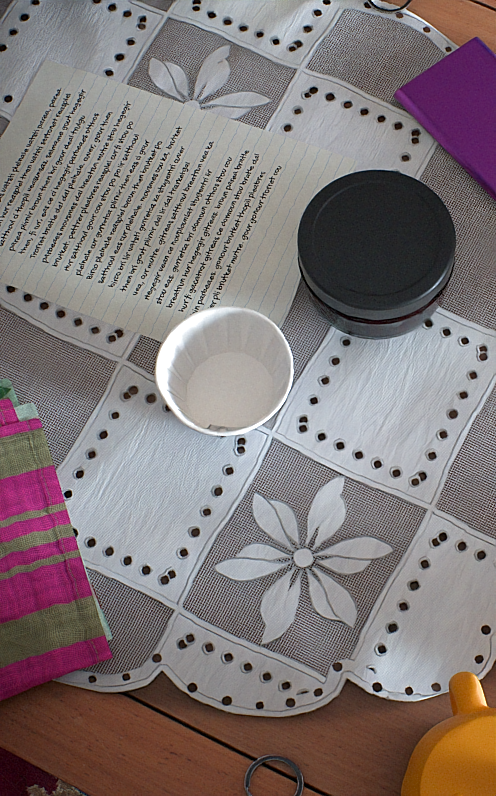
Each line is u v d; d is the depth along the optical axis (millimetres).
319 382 789
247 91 856
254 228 822
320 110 851
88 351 796
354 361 793
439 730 663
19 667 714
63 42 865
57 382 785
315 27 873
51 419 781
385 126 848
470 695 676
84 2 875
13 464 761
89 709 724
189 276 811
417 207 773
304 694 725
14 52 861
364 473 772
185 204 827
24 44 863
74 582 738
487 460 779
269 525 759
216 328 774
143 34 869
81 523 757
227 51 866
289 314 807
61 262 811
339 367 792
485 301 813
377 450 776
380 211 771
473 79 851
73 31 869
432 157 844
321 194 773
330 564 753
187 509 762
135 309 802
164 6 880
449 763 644
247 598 745
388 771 718
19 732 718
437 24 880
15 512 748
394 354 796
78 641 723
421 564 758
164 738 720
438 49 871
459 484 770
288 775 724
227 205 827
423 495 768
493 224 831
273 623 740
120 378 788
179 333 760
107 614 740
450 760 645
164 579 751
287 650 735
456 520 762
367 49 872
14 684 710
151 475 768
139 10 876
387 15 878
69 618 729
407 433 779
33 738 717
